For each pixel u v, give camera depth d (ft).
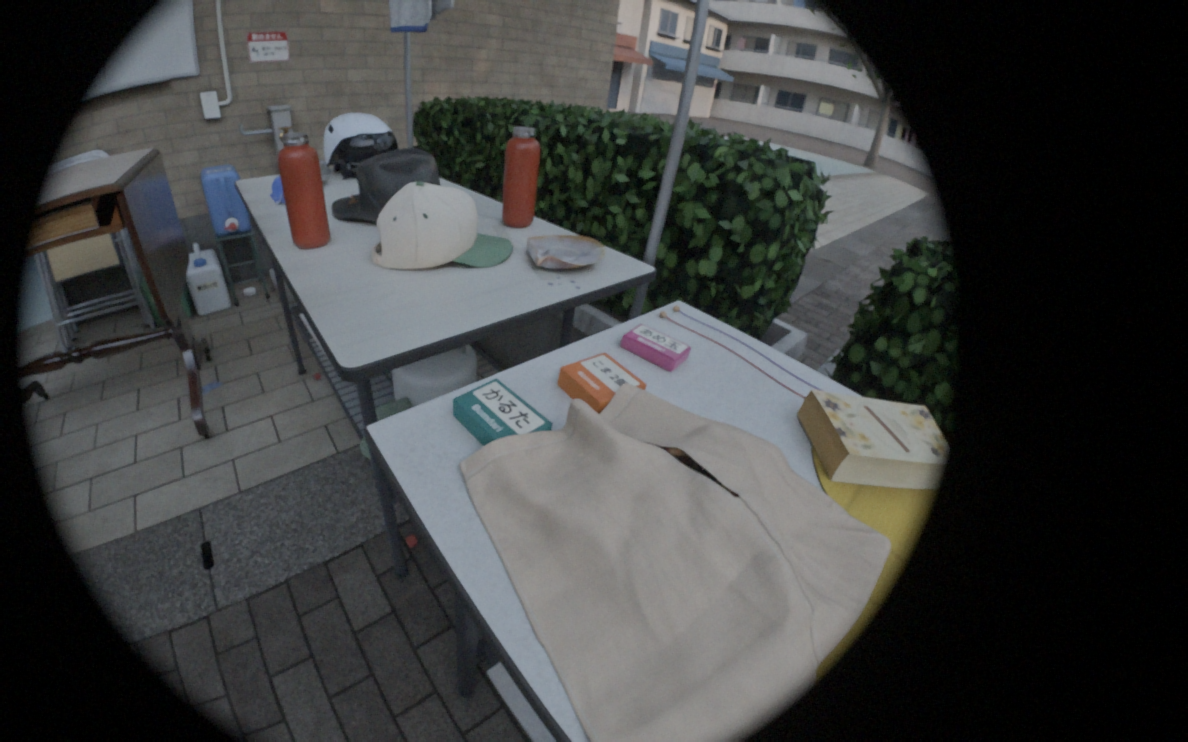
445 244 2.242
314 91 6.729
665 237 3.227
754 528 0.927
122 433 4.239
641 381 1.611
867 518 1.166
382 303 1.992
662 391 1.717
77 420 4.317
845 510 1.201
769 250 2.661
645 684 0.801
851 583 0.953
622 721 0.746
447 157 5.584
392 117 7.720
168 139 5.808
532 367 1.824
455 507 1.222
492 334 1.900
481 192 5.147
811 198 2.836
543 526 1.110
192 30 5.212
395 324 1.834
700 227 2.962
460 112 5.060
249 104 6.258
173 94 5.546
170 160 5.966
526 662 0.876
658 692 0.776
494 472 1.254
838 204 16.653
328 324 1.812
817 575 0.995
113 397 4.718
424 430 1.481
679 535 0.965
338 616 2.913
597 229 3.782
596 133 3.452
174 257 4.028
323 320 1.839
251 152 6.632
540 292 2.160
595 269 2.447
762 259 2.713
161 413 4.561
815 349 6.349
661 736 0.700
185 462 4.002
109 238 5.384
